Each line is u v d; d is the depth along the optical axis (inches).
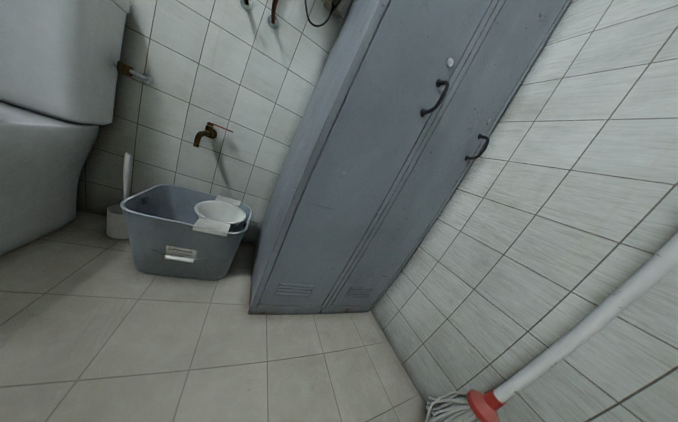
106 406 10.38
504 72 18.60
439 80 16.09
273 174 31.66
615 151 13.09
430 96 16.75
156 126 22.48
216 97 23.60
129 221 16.58
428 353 22.02
